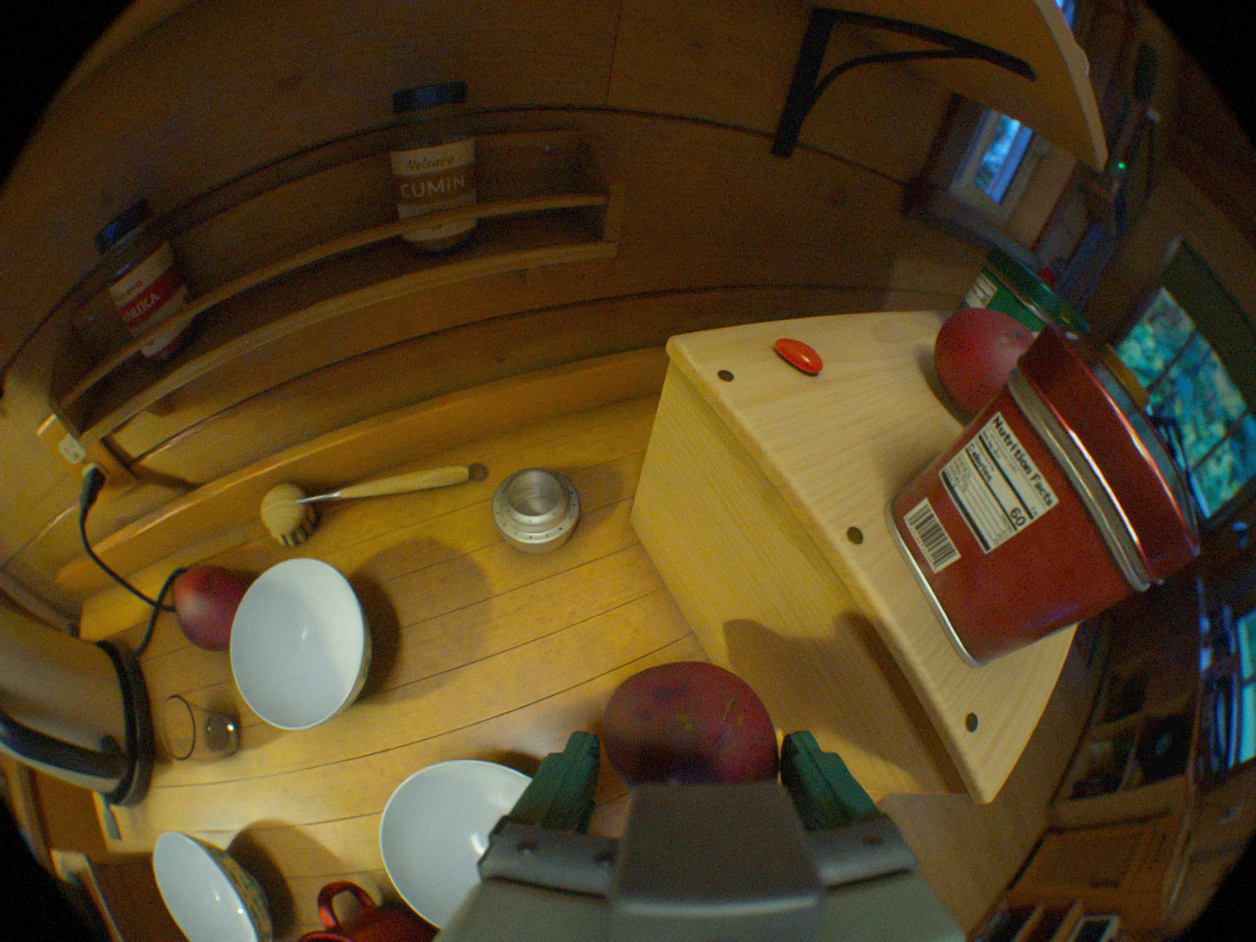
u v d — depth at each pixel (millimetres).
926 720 115
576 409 403
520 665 268
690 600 284
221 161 89
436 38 105
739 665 247
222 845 113
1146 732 565
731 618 237
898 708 128
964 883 672
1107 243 909
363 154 146
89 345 78
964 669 112
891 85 203
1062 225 524
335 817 172
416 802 173
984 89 127
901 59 122
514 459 366
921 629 120
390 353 271
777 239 346
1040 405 75
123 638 165
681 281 349
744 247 341
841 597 146
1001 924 446
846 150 269
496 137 171
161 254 84
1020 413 82
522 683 261
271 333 149
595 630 292
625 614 302
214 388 192
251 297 158
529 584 305
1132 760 514
